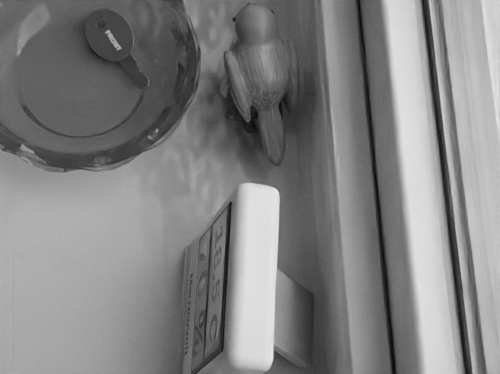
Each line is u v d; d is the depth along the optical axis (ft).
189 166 1.912
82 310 1.825
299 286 1.806
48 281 1.836
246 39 1.798
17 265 1.841
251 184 1.635
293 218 1.895
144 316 1.828
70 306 1.825
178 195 1.895
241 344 1.558
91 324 1.819
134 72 1.915
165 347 1.815
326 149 1.759
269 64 1.801
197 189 1.900
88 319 1.821
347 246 1.670
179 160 1.914
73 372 1.793
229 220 1.635
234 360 1.553
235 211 1.624
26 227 1.861
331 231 1.729
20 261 1.843
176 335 1.822
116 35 1.924
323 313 1.823
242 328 1.564
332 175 1.729
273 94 1.816
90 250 1.856
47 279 1.837
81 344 1.808
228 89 1.933
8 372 1.787
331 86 1.748
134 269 1.851
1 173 1.887
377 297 1.649
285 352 1.744
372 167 1.747
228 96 1.939
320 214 1.826
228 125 1.937
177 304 1.837
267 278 1.594
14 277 1.834
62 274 1.841
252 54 1.801
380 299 1.648
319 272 1.851
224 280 1.613
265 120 1.837
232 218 1.627
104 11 1.930
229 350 1.558
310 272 1.863
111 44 1.923
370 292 1.651
